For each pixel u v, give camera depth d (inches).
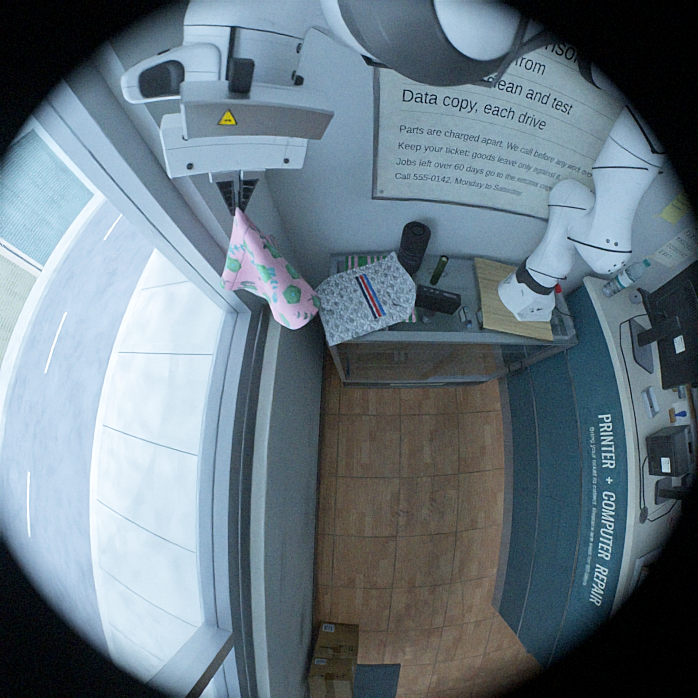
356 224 24.03
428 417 51.31
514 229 20.75
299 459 32.42
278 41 2.48
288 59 3.09
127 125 4.88
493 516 40.14
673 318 11.04
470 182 16.48
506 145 11.95
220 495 14.68
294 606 22.87
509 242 22.90
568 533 20.10
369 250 28.18
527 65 5.50
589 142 8.19
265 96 2.95
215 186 11.09
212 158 5.38
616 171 5.61
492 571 34.38
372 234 25.40
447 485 44.96
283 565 21.31
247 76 2.38
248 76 2.39
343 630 31.25
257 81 3.28
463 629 28.57
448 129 12.19
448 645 27.02
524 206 17.19
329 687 16.69
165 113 5.74
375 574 38.79
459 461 46.59
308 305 12.60
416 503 44.43
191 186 9.26
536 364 37.18
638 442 13.12
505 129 10.69
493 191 16.72
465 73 2.11
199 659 6.21
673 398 13.11
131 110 4.53
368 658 28.20
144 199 7.73
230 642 9.03
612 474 15.94
